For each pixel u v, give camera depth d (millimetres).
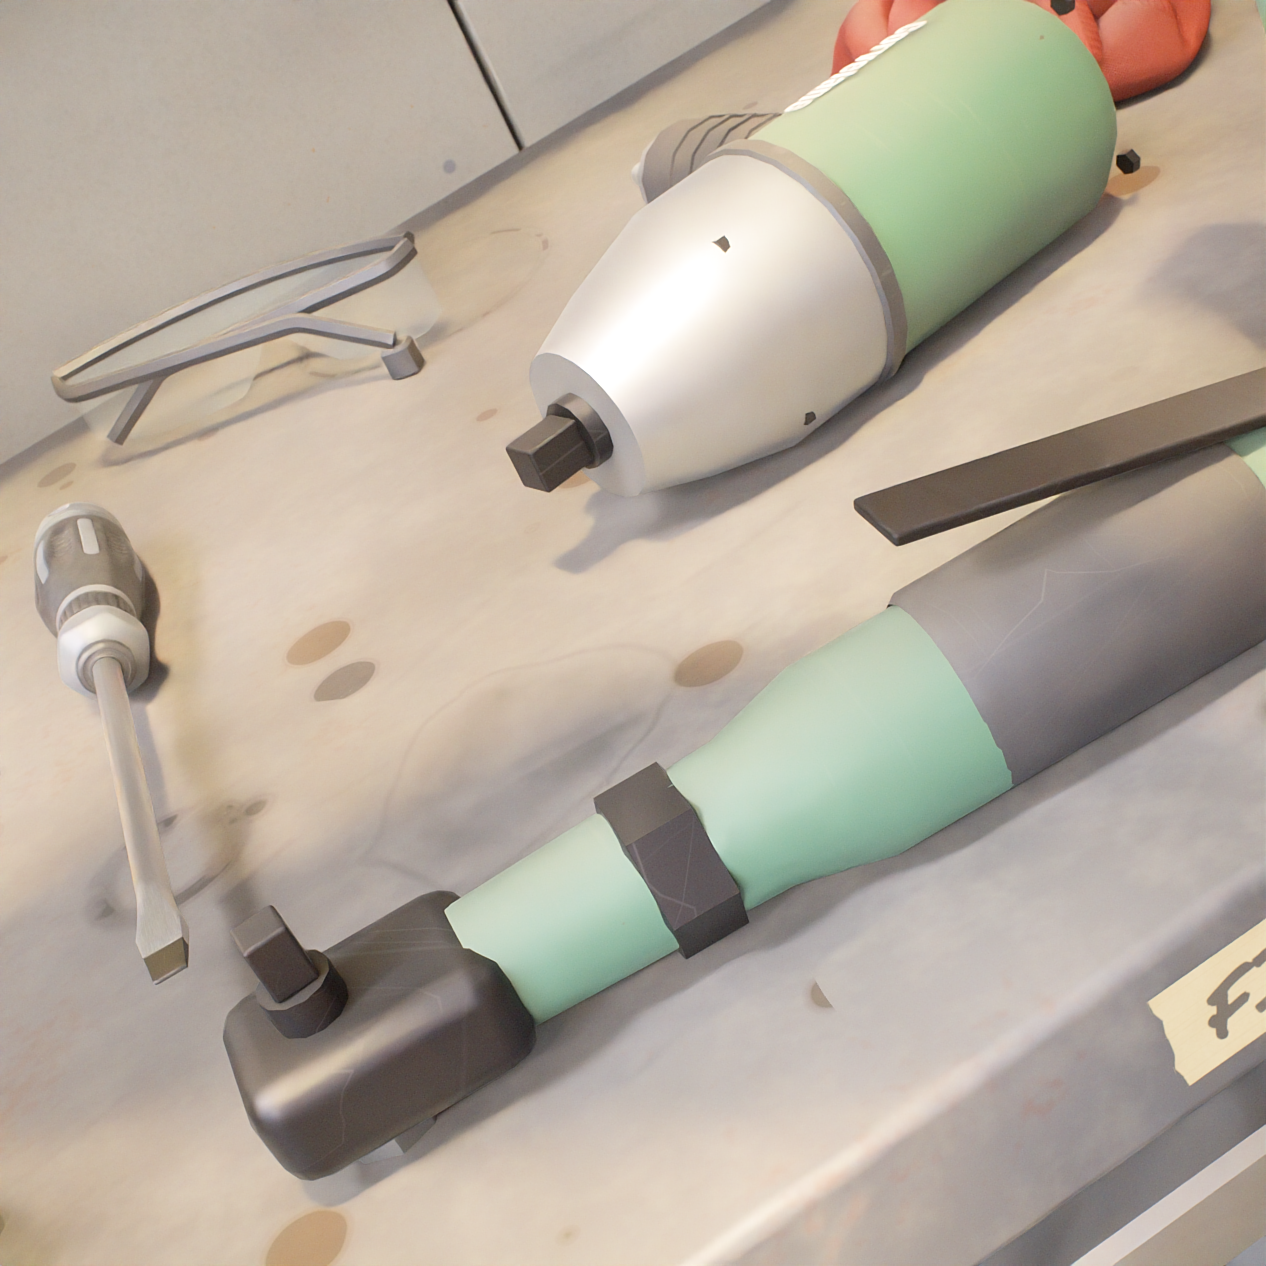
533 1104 405
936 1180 366
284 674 603
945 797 399
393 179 937
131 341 796
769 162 548
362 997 396
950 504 387
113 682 596
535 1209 381
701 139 684
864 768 392
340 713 569
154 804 573
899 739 393
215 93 896
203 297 790
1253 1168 404
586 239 789
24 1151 467
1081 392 534
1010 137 562
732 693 491
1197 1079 381
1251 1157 403
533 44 939
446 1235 386
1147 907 375
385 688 569
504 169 907
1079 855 394
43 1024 506
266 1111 388
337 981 396
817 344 540
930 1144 363
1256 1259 454
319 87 911
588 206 819
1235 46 669
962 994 378
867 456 556
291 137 914
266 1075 391
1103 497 403
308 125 915
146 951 469
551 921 396
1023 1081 366
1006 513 503
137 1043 482
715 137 678
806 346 539
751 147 554
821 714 396
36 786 615
